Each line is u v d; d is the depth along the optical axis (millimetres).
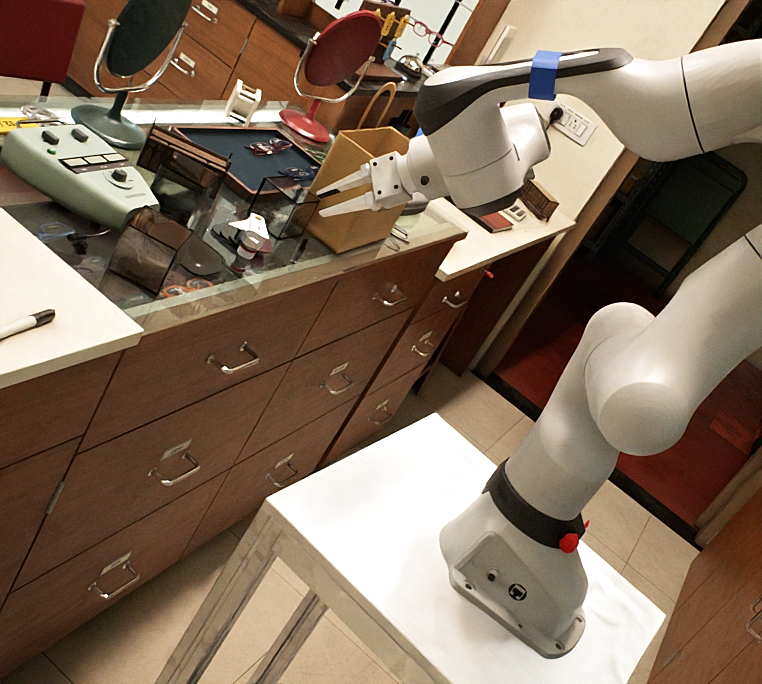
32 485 1263
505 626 1164
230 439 1811
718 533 3165
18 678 1751
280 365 1773
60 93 3926
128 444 1432
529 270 3460
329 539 1130
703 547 3555
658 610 1377
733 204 5885
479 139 1116
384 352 2357
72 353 1095
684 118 1026
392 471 1316
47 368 1072
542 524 1147
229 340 1490
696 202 5830
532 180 3204
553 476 1126
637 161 3371
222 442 1784
